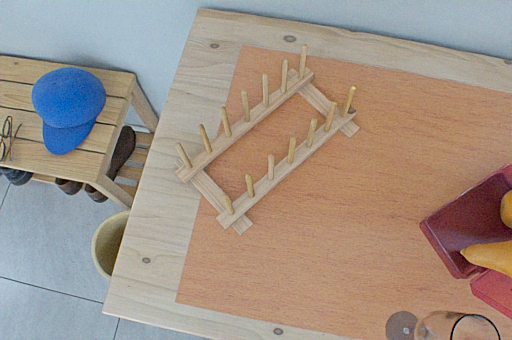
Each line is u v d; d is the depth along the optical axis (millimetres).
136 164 1436
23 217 1371
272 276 580
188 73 697
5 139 977
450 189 623
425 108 671
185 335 1243
